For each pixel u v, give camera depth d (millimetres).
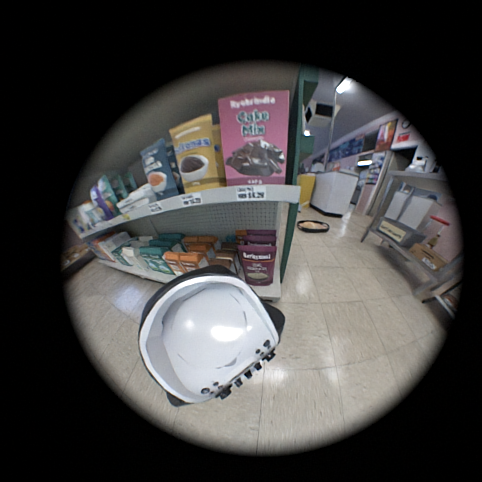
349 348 286
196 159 157
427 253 340
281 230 1190
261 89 114
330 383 205
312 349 313
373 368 199
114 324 284
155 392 146
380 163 1439
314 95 935
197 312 168
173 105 107
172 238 485
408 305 349
